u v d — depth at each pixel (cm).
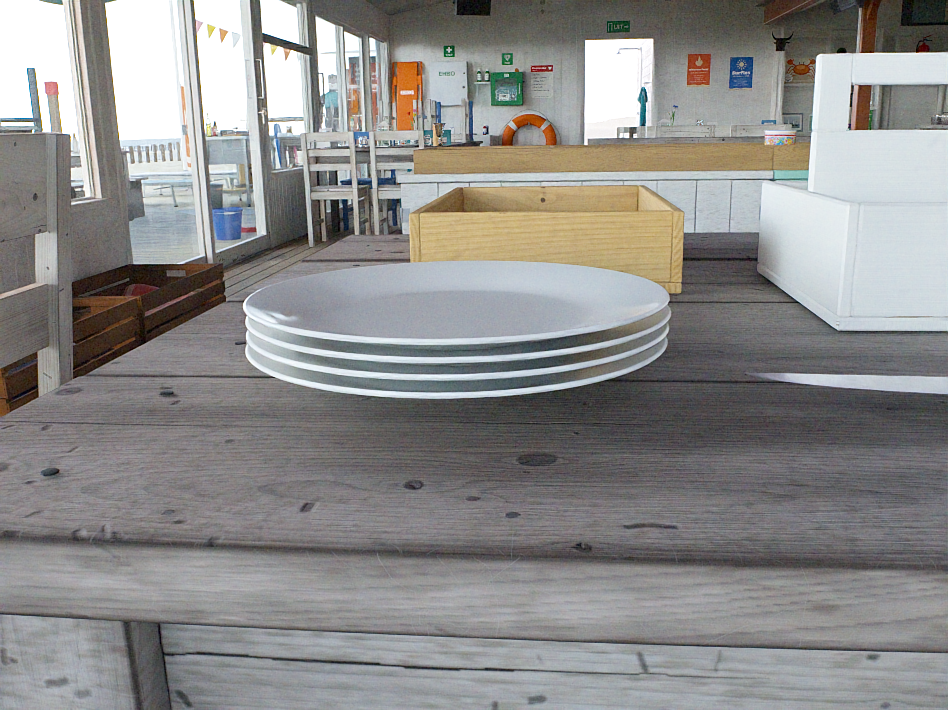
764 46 1115.8
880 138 57.8
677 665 31.4
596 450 33.2
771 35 1109.4
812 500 28.3
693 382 41.7
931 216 48.8
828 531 26.1
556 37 1139.8
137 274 454.6
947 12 1076.8
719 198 239.4
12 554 26.9
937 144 57.5
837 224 50.9
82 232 416.8
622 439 34.3
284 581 26.1
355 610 26.1
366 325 41.6
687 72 1133.9
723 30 1116.1
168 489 30.3
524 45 1146.6
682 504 28.2
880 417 36.1
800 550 25.0
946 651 24.5
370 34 1053.9
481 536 26.3
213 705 34.0
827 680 30.9
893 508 27.5
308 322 41.2
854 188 58.8
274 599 26.3
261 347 39.1
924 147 57.6
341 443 34.5
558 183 242.8
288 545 26.0
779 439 33.9
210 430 36.3
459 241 64.1
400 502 28.9
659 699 31.8
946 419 35.7
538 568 25.1
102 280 426.6
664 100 1146.2
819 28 1083.1
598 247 63.1
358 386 37.8
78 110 426.4
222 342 52.0
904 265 49.7
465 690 32.6
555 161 243.1
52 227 116.4
